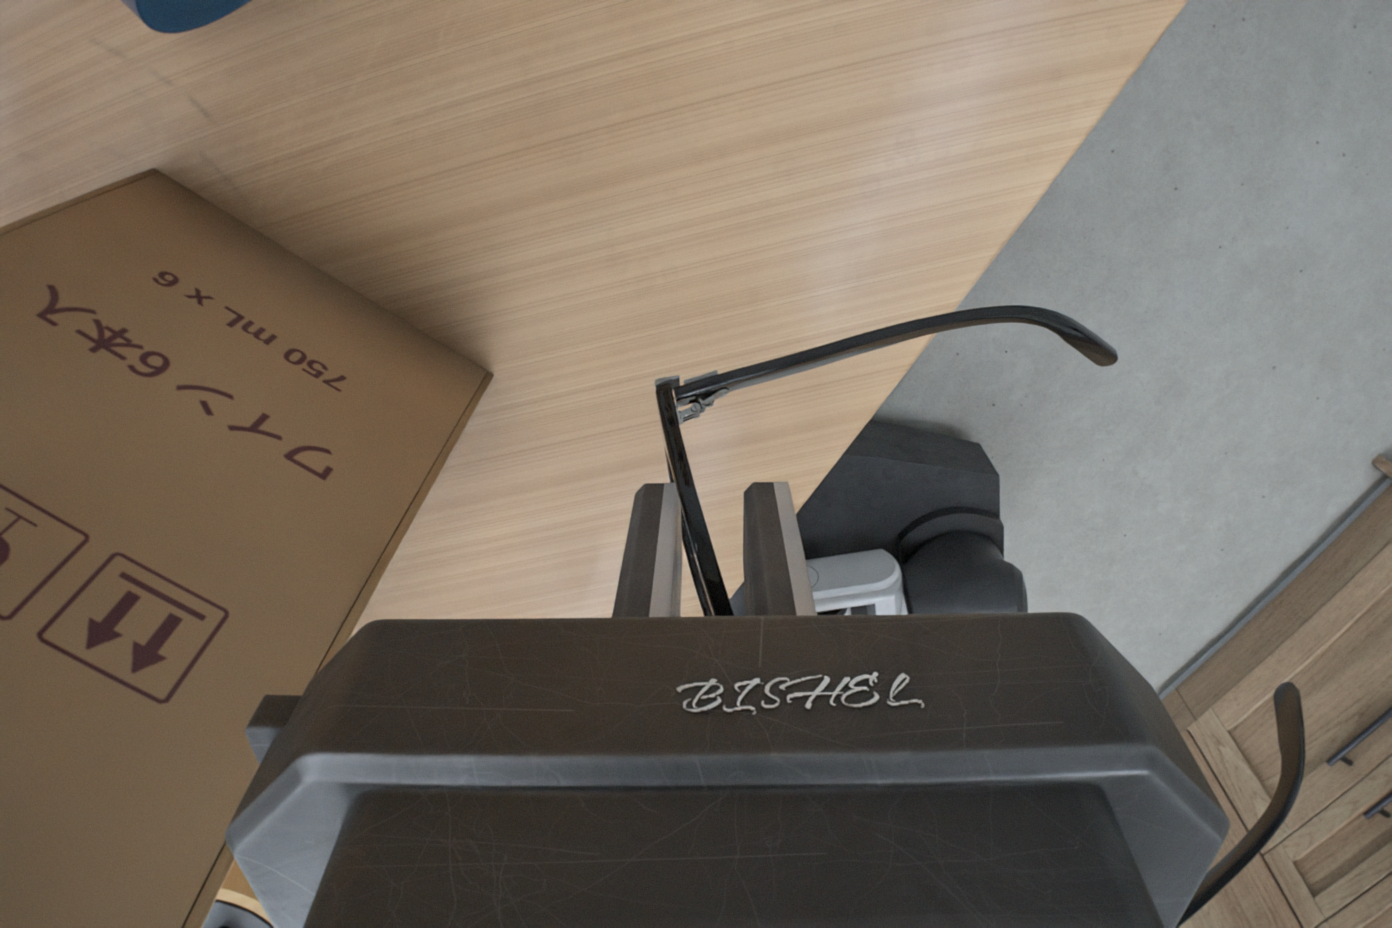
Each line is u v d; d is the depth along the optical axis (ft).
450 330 1.264
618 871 0.249
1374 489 4.775
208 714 0.625
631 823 0.264
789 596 0.412
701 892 0.243
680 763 0.277
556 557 1.475
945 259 1.212
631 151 1.137
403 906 0.238
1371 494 4.793
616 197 1.167
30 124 1.094
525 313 1.251
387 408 1.066
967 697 0.299
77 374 0.779
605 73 1.087
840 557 4.003
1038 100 1.101
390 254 1.205
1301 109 3.708
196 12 0.874
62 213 0.933
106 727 0.565
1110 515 4.853
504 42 1.066
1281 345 4.316
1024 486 4.752
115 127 1.103
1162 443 4.615
